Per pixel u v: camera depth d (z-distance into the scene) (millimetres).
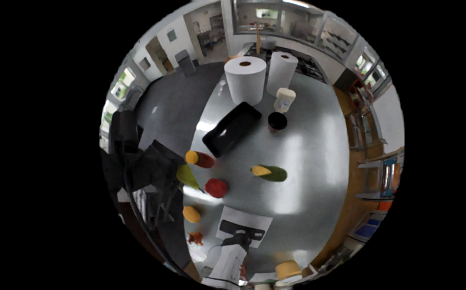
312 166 382
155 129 1424
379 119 568
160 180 124
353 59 623
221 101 475
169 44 781
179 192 1108
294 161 390
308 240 255
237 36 1207
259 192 356
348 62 831
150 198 440
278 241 274
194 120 1450
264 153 400
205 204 334
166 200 1030
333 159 388
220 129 416
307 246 236
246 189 359
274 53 284
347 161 380
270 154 399
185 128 1411
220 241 271
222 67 1888
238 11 1417
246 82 309
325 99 500
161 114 1530
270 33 1111
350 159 1245
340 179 354
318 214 308
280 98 342
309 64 653
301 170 379
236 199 346
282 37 1090
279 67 304
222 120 395
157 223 504
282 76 344
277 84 398
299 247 243
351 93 1590
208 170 378
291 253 229
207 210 325
